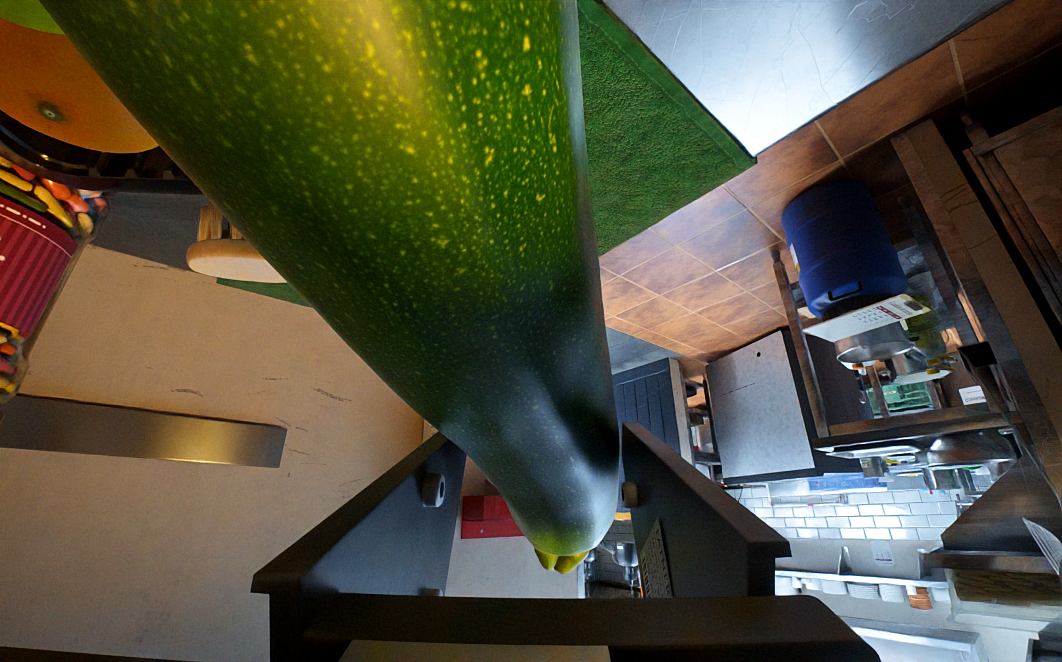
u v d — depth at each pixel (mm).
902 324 1834
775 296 2257
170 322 1182
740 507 52
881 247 1296
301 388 1357
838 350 1792
